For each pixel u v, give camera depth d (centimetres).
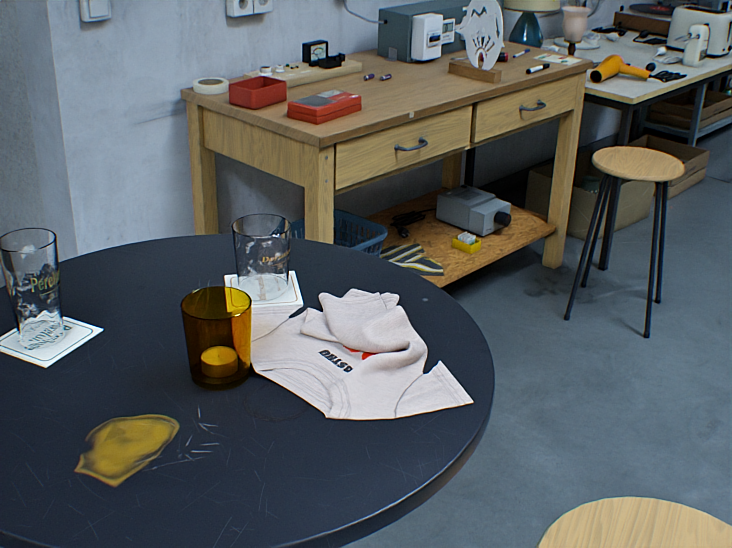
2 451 84.0
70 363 98.1
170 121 286.0
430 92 283.9
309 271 119.8
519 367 299.3
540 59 329.2
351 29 330.6
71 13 249.1
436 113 274.1
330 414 90.2
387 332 100.7
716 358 307.1
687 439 265.3
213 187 294.5
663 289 352.9
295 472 82.7
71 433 86.9
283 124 250.2
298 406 92.1
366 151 258.2
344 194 358.4
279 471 82.7
